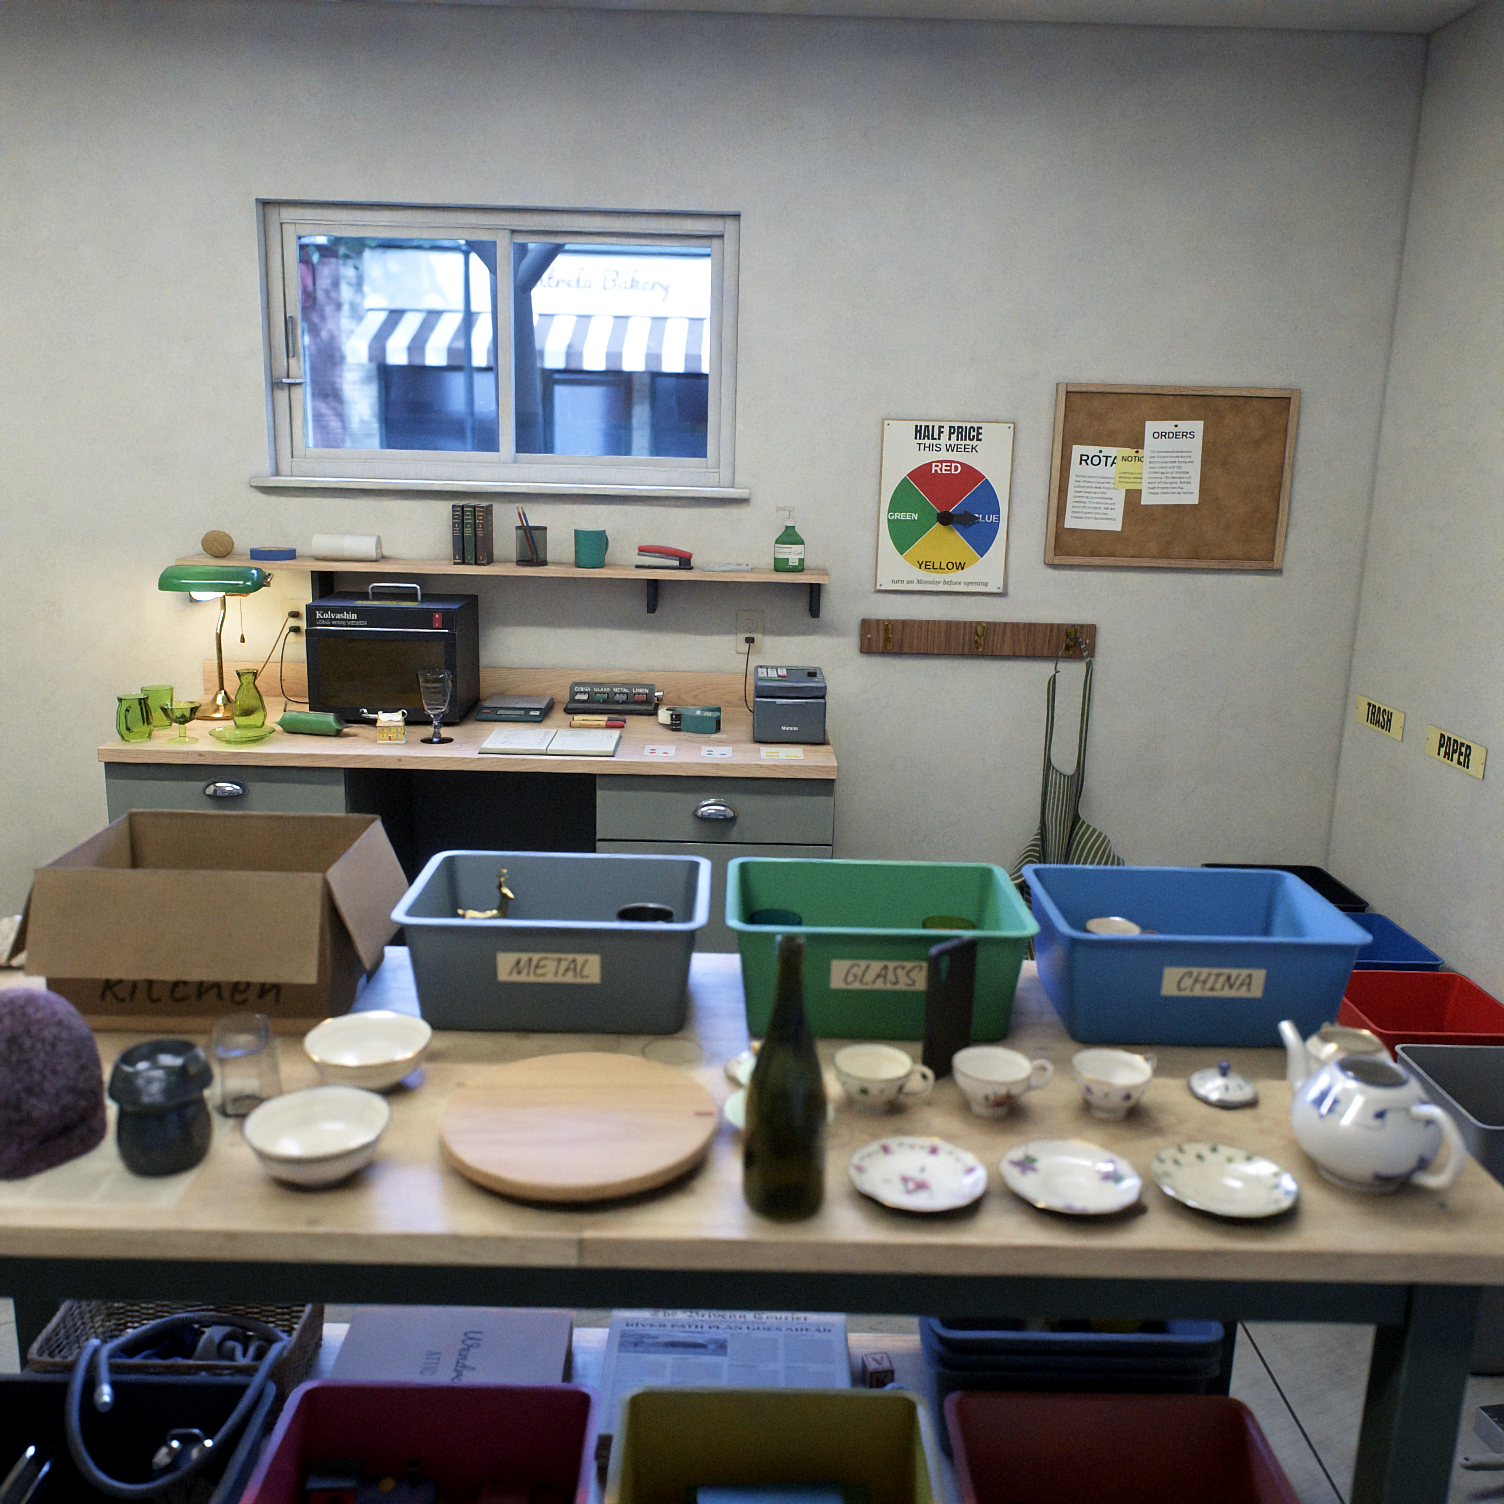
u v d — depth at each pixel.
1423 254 3.336
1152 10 3.207
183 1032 1.754
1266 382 3.510
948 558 3.591
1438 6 3.122
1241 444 3.530
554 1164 1.394
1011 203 3.410
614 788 3.094
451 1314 2.094
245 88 3.341
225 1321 2.049
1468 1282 1.359
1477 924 3.025
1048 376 3.504
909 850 3.784
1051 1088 1.670
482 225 3.468
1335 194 3.410
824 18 3.314
